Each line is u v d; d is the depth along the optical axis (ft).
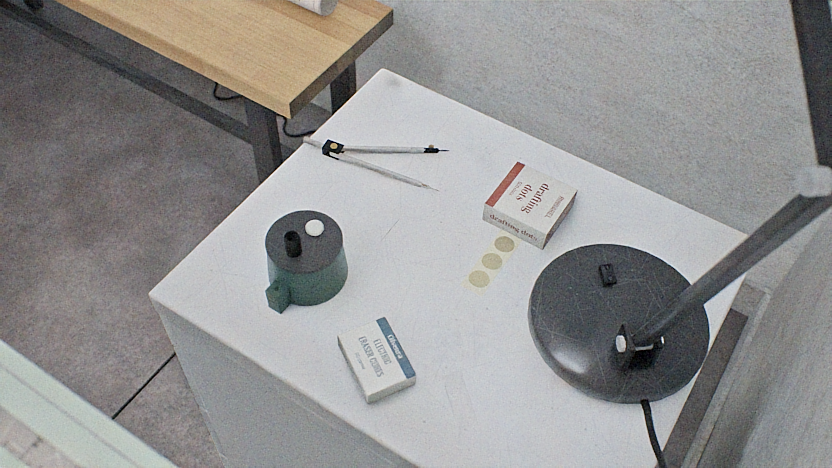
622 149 4.795
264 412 2.768
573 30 4.405
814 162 4.119
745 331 4.859
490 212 2.771
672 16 4.007
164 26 4.424
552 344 2.441
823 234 4.060
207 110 5.589
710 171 4.536
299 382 2.416
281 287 2.508
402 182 2.925
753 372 3.950
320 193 2.881
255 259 2.692
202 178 5.698
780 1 3.649
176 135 5.953
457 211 2.848
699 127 4.373
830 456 1.948
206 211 5.513
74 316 4.966
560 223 2.814
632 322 2.498
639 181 4.894
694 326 2.496
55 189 5.594
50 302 5.023
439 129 3.100
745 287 4.944
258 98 4.203
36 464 1.374
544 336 2.457
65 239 5.329
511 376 2.450
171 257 5.265
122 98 6.180
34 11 6.804
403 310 2.585
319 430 2.555
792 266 4.623
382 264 2.695
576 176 2.970
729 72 4.041
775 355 3.559
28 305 5.005
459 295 2.627
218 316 2.550
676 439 4.583
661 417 2.381
